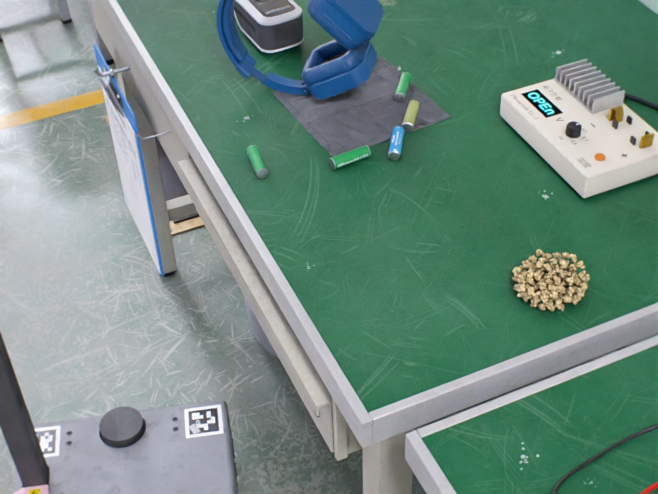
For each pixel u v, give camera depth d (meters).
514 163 1.214
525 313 1.035
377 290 1.065
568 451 0.911
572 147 1.174
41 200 2.376
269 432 1.871
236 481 1.713
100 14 1.668
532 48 1.397
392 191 1.182
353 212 1.157
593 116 1.217
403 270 1.086
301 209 1.163
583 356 1.026
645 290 1.054
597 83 1.233
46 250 2.249
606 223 1.131
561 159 1.173
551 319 1.028
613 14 1.457
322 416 1.082
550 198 1.165
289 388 1.946
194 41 1.434
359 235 1.128
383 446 1.034
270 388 1.947
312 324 1.032
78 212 2.341
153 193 2.026
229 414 1.904
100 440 1.669
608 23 1.439
